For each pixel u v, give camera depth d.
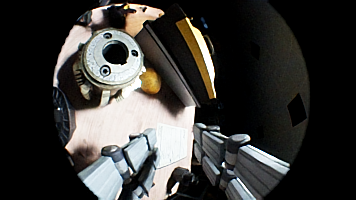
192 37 0.138
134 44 0.087
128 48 0.077
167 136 0.222
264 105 1.658
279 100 0.796
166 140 0.213
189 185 0.174
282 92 0.649
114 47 0.066
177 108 0.315
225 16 1.858
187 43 0.153
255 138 2.192
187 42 0.150
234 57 3.815
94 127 0.059
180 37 0.146
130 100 0.141
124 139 0.106
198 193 1.026
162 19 0.108
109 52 0.068
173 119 0.274
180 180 0.150
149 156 0.059
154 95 0.213
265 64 1.165
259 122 2.020
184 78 0.240
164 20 0.110
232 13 1.216
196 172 2.152
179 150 0.259
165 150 0.196
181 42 0.157
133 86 0.112
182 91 0.305
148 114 0.180
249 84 2.821
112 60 0.089
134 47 0.087
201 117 3.933
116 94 0.092
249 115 3.244
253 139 2.398
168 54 0.178
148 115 0.179
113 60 0.090
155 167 0.055
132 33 0.144
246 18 0.794
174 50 0.177
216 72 3.519
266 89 1.435
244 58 2.522
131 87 0.119
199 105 0.353
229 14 1.446
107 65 0.052
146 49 0.176
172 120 0.267
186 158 0.292
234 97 4.918
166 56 0.184
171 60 0.193
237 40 2.354
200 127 0.072
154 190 0.092
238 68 3.810
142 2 0.850
